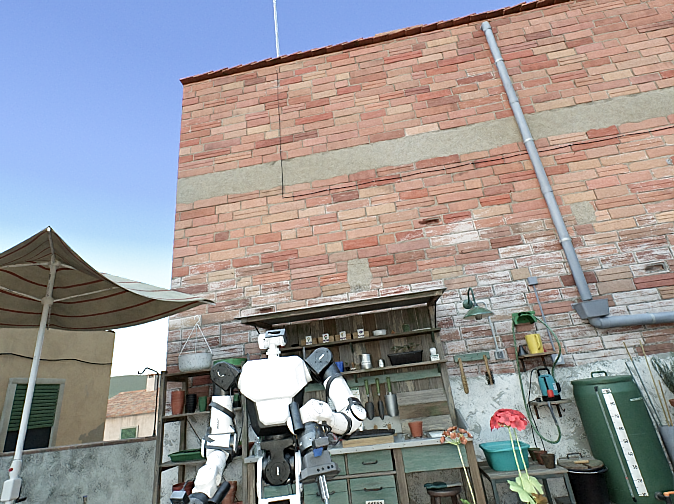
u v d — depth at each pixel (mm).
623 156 3541
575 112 3787
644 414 2444
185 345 3545
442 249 3493
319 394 3159
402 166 3878
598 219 3362
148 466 3206
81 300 3009
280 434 1474
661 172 3426
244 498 2647
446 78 4199
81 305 3048
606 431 2468
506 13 4399
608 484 2448
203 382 3392
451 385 3060
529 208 3503
